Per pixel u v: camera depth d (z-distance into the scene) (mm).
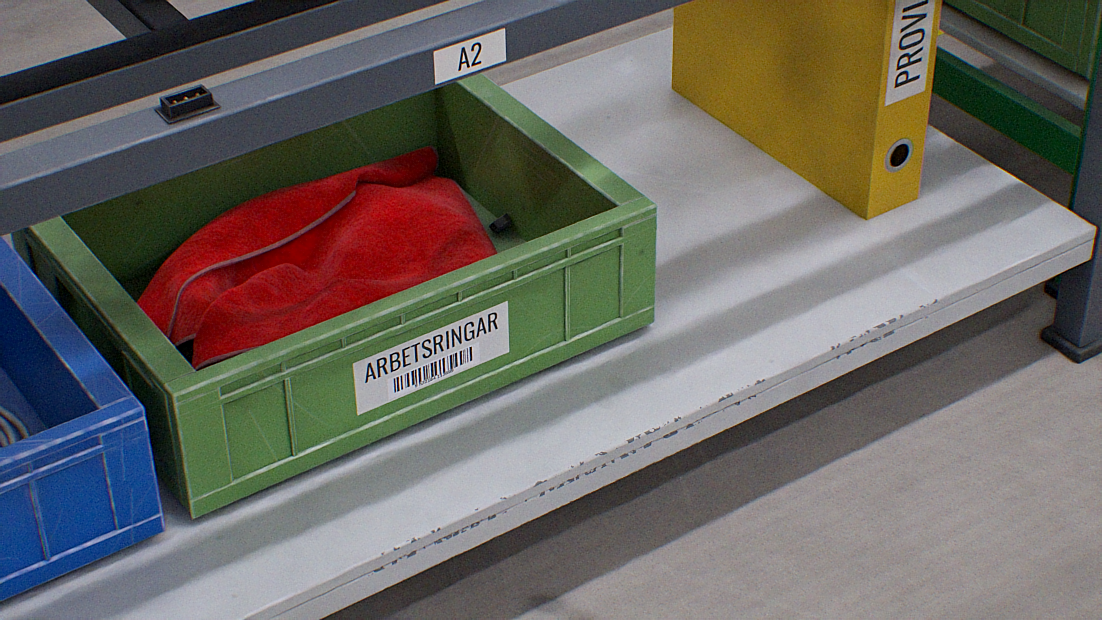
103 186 1073
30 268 1510
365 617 1500
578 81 1873
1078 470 1629
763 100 1742
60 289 1467
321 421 1398
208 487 1363
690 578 1531
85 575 1340
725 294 1594
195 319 1478
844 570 1536
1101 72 1603
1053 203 1696
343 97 1137
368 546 1360
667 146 1777
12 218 1050
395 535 1369
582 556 1552
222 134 1101
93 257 1434
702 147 1775
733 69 1764
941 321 1603
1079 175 1666
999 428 1673
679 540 1566
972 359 1750
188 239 1569
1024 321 1794
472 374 1463
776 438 1665
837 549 1556
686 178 1734
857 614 1498
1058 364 1743
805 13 1648
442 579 1533
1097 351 1749
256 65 2189
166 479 1390
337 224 1604
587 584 1527
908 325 1580
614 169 1747
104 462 1299
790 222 1677
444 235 1565
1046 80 1790
